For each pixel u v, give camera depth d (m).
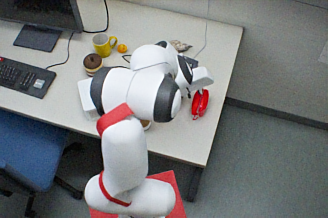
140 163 0.912
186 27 1.847
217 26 1.848
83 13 1.908
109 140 0.856
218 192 2.196
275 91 2.213
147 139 1.554
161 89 0.853
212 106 1.625
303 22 1.693
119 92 0.864
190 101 1.639
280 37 1.826
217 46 1.786
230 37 1.812
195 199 2.178
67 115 1.614
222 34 1.822
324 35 1.716
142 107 0.861
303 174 2.237
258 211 2.133
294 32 1.766
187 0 1.810
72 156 2.320
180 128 1.576
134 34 1.829
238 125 2.410
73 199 2.185
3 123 1.905
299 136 2.363
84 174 2.262
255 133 2.380
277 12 1.695
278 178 2.229
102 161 2.302
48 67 1.742
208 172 2.258
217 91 1.662
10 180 1.432
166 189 1.039
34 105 1.642
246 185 2.213
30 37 1.820
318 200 2.153
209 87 1.673
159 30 1.839
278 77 2.094
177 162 2.293
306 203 2.147
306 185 2.202
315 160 2.280
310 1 1.536
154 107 0.852
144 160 0.923
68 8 1.581
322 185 2.198
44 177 1.772
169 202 1.030
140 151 0.889
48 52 1.787
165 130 1.573
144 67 0.900
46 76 1.689
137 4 1.931
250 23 1.811
